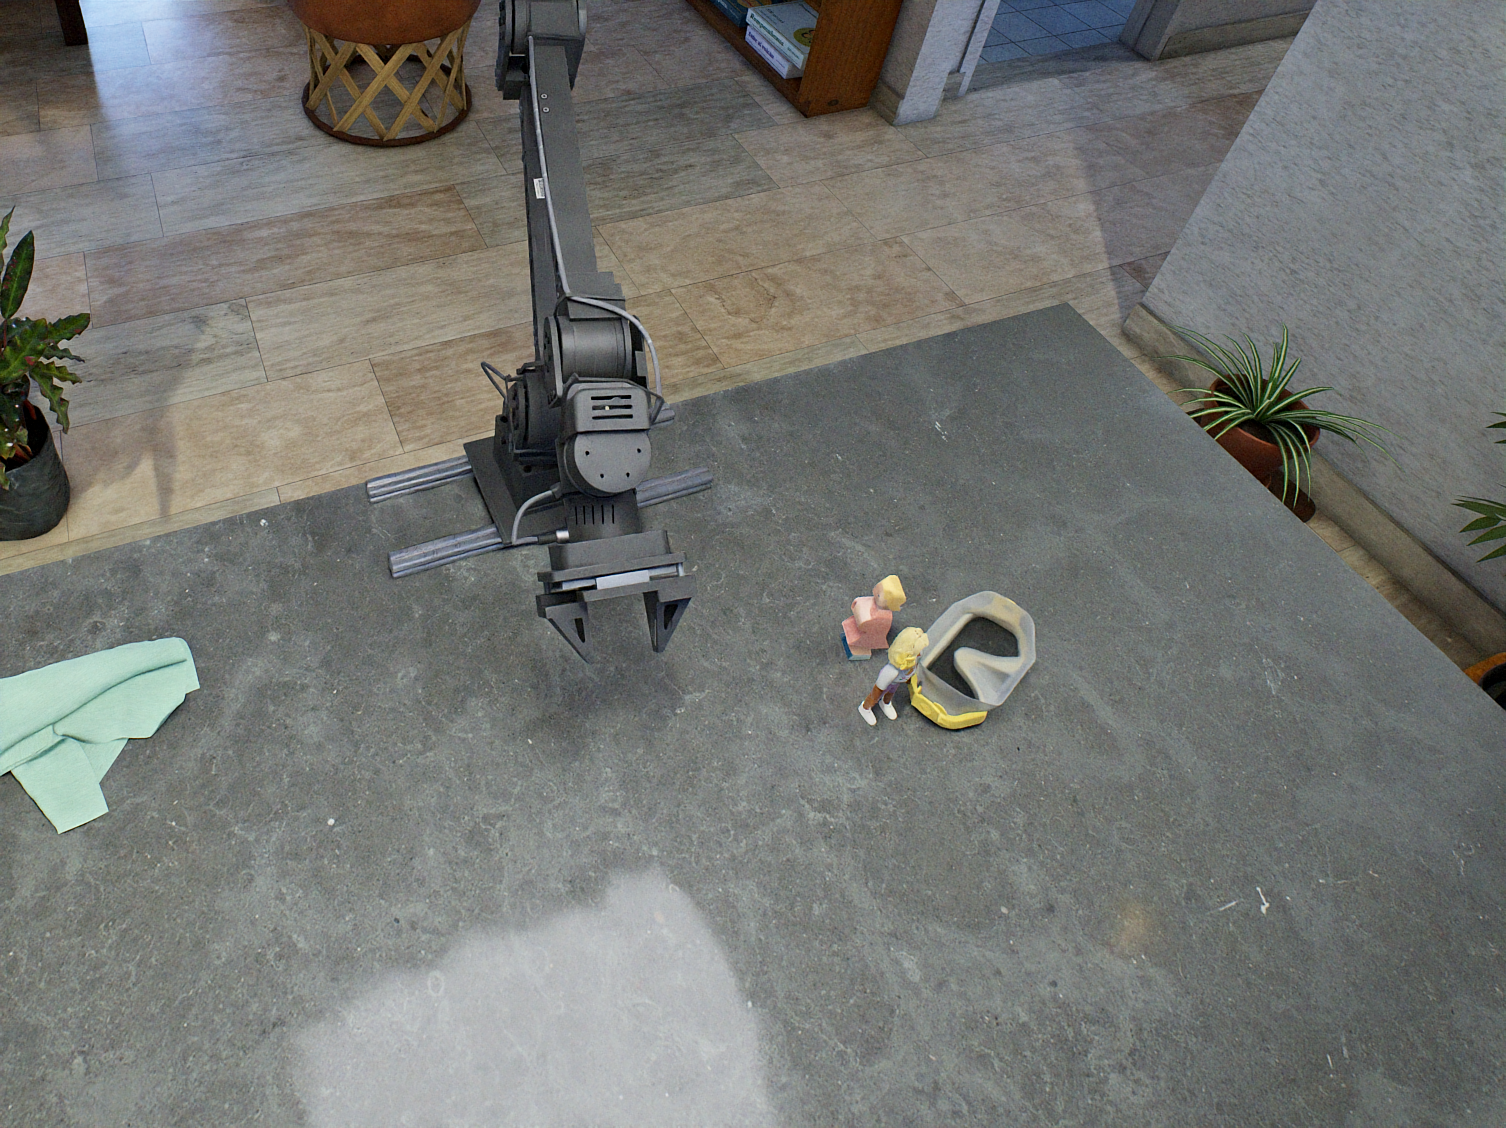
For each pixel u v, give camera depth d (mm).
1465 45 1967
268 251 2817
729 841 918
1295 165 2302
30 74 3391
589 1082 783
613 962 843
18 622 1028
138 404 2392
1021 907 893
